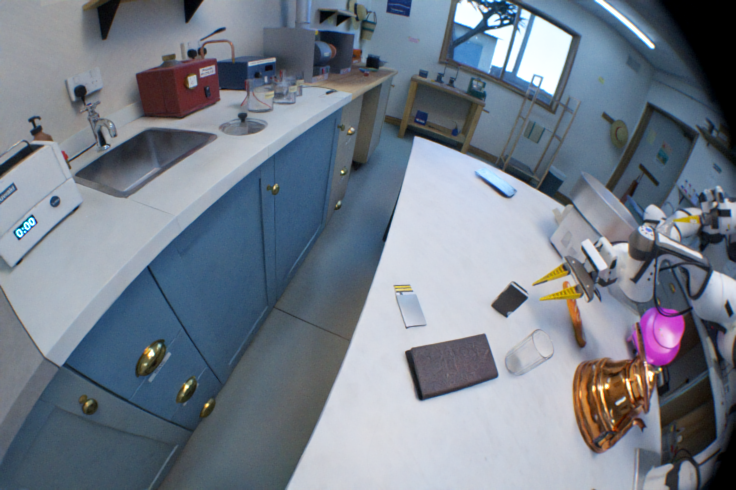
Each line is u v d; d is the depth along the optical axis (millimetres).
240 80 884
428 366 428
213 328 777
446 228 702
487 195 859
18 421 205
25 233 325
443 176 906
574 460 288
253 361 1182
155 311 492
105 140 585
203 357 767
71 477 349
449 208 769
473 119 2267
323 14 1394
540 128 1954
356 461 354
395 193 2067
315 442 373
